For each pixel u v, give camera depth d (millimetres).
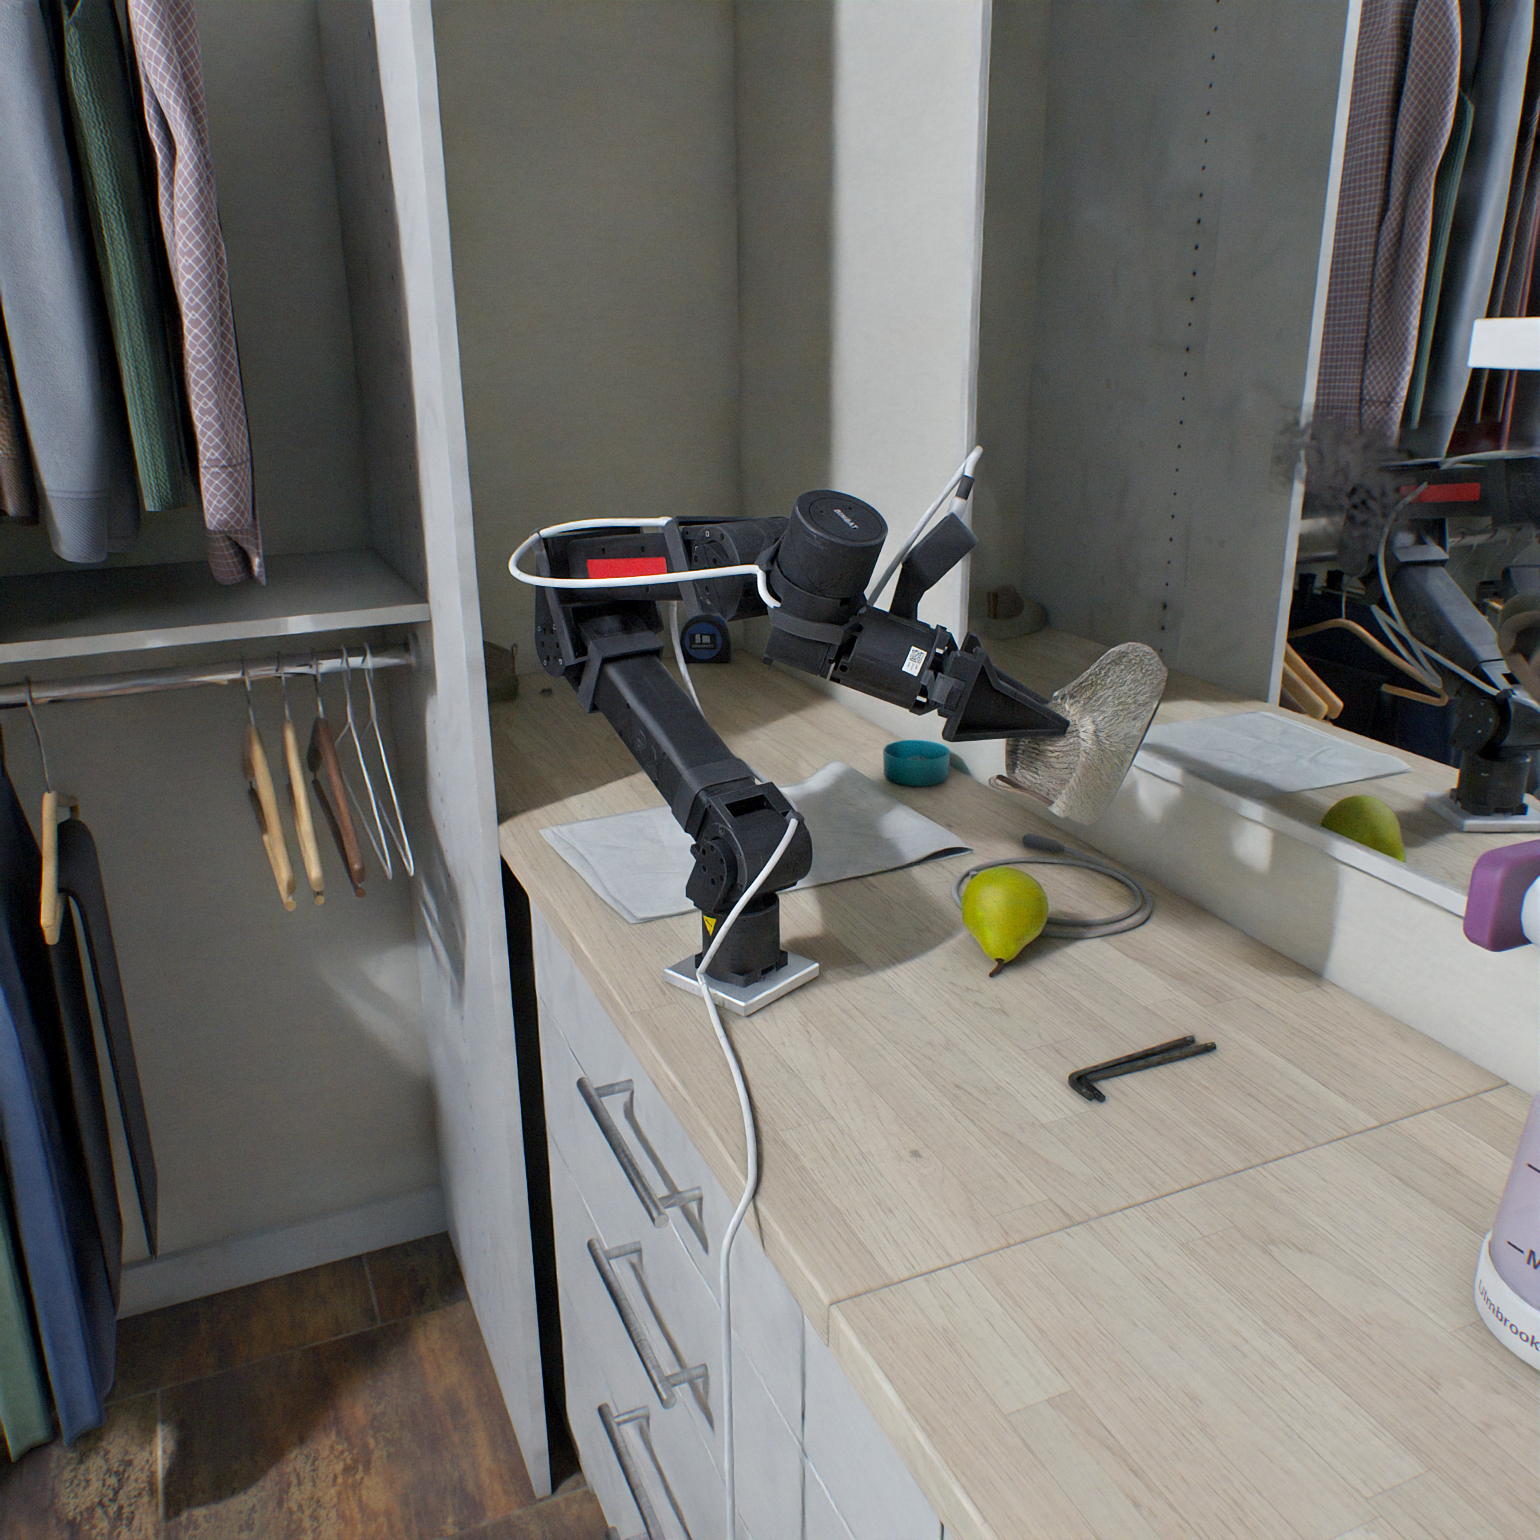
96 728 1750
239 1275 2039
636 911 1174
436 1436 1770
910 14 1413
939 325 1446
